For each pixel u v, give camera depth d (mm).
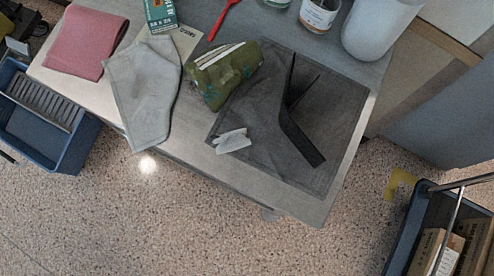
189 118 711
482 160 1297
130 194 1561
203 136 703
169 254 1505
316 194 679
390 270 1304
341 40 752
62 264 1478
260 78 730
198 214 1547
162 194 1564
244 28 757
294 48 748
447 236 1037
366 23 626
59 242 1501
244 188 682
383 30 612
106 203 1550
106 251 1500
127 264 1490
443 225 1341
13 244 1488
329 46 751
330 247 1520
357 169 1600
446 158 1473
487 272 1028
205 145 699
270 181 685
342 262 1504
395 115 1212
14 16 1521
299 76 732
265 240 1526
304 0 685
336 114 715
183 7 768
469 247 1170
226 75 672
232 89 690
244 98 720
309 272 1494
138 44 735
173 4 709
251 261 1504
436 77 883
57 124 1409
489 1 552
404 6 528
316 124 710
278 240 1526
